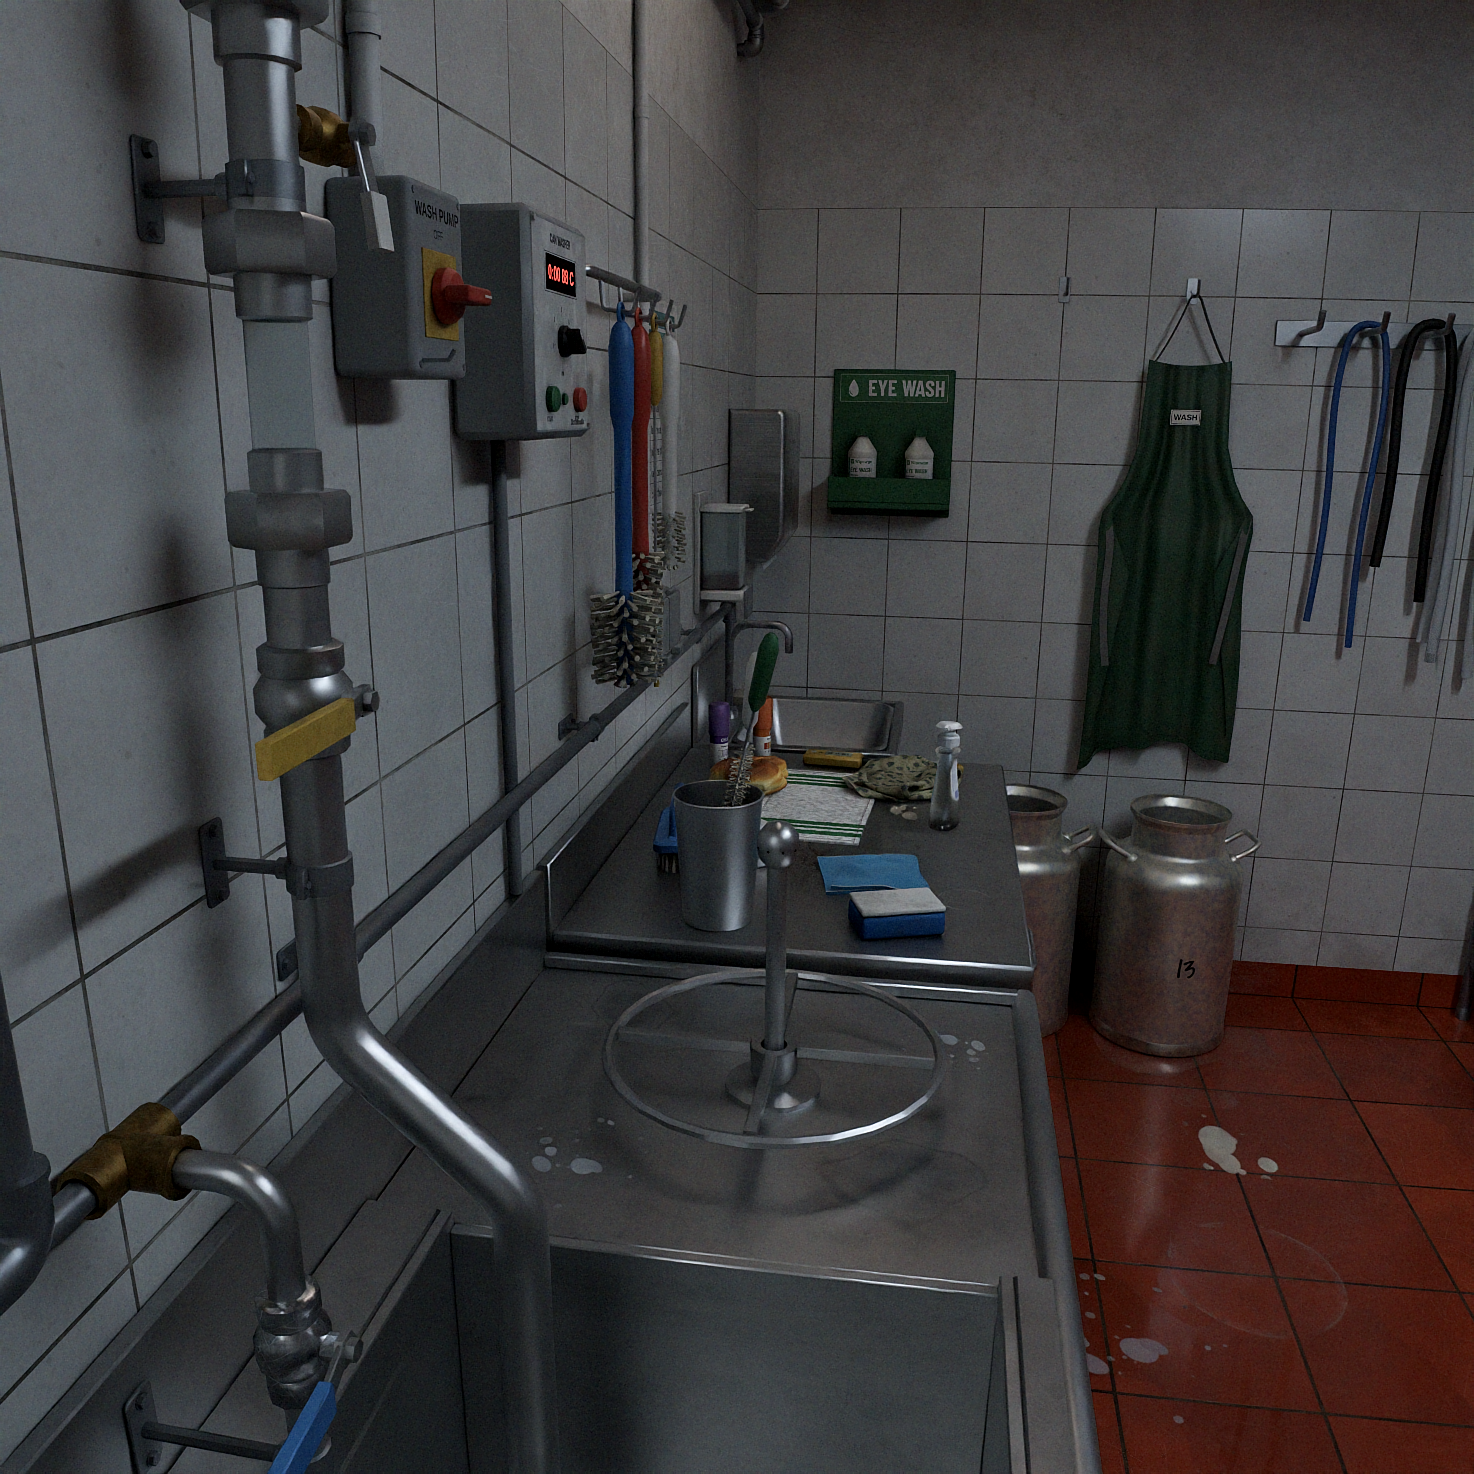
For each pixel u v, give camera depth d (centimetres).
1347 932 319.7
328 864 79.6
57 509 65.8
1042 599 309.9
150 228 71.3
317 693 75.7
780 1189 108.9
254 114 67.2
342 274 93.1
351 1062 82.8
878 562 314.1
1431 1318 208.2
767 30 285.0
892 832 191.6
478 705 130.7
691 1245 101.4
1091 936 331.3
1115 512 295.8
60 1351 68.8
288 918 93.2
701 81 223.9
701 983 138.2
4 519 61.9
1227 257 282.1
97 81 66.2
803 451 309.7
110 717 71.3
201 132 76.2
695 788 158.8
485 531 129.9
